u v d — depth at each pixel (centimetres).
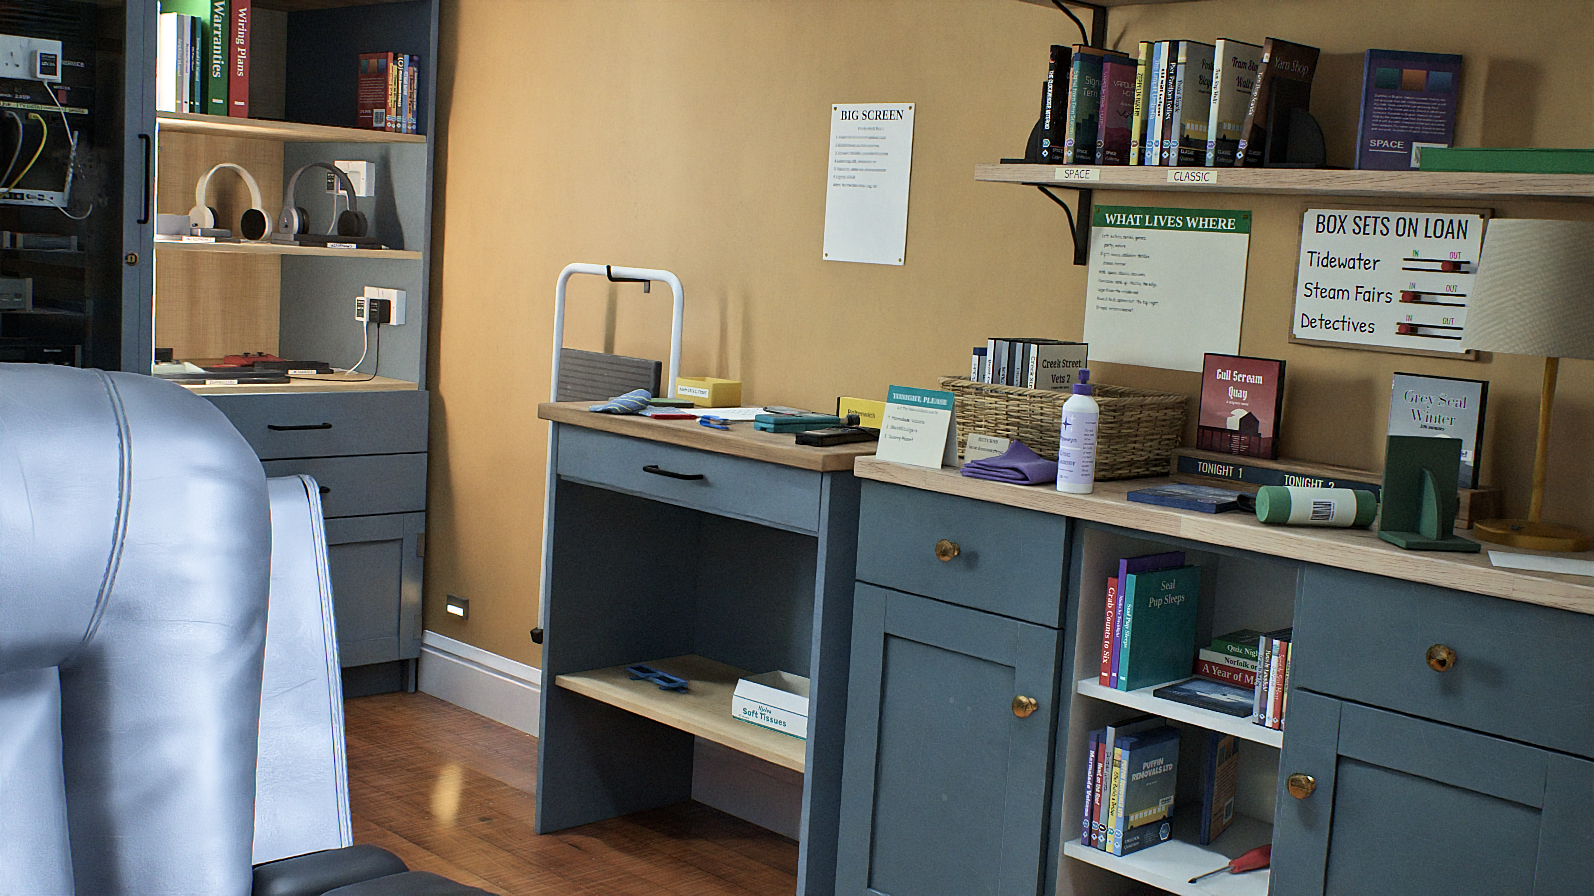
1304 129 263.4
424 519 445.2
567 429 340.8
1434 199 260.7
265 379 416.6
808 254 352.0
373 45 449.5
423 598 454.7
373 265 453.9
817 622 295.3
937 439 279.5
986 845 274.6
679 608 370.9
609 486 334.1
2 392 139.1
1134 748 260.7
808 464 291.0
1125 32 297.4
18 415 138.8
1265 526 238.0
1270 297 280.4
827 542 293.1
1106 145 281.7
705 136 371.9
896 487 283.6
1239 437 275.7
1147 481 278.2
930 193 329.0
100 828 142.8
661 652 369.0
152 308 389.4
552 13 406.7
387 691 450.4
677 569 369.1
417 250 439.4
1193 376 290.9
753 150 361.8
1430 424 253.7
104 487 142.4
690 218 376.3
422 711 435.3
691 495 316.3
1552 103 248.1
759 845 354.4
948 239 326.4
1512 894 216.3
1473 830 219.4
